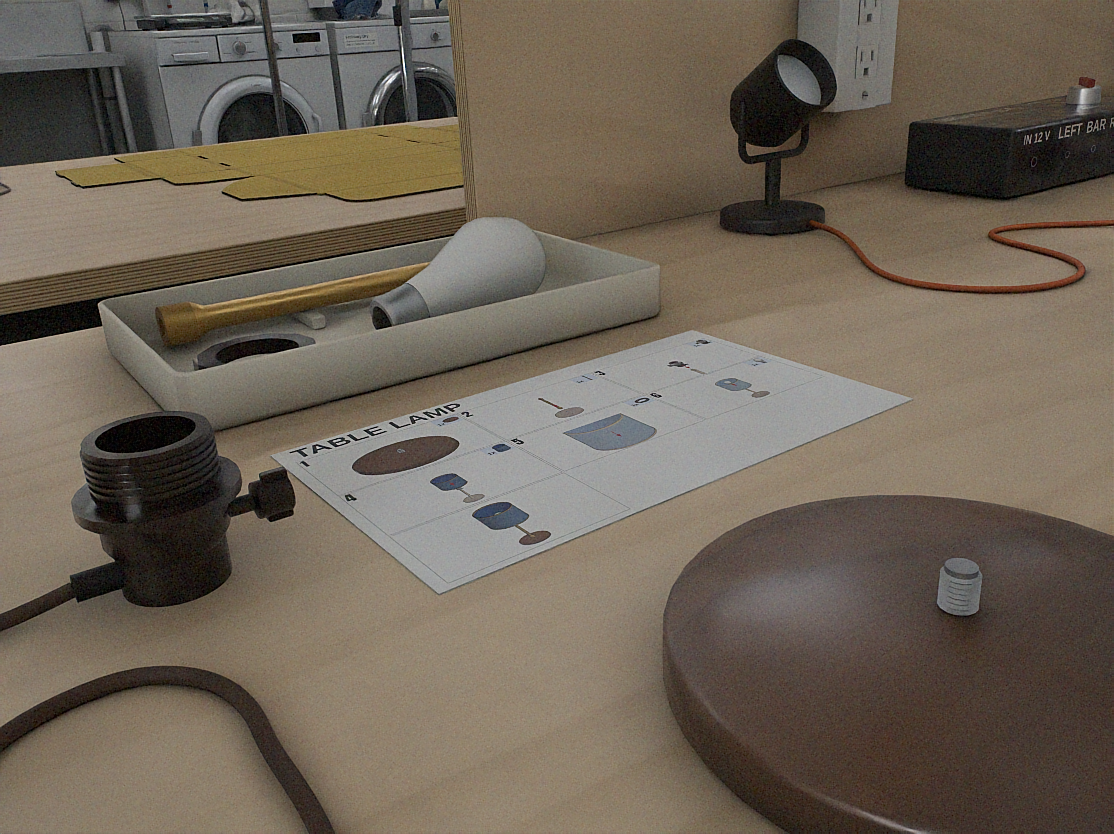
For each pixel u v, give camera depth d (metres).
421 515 0.365
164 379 0.449
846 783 0.209
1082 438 0.400
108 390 0.507
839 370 0.483
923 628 0.251
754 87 0.731
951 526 0.297
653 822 0.226
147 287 0.788
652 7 0.754
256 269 0.833
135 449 0.328
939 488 0.366
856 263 0.666
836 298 0.594
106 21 4.449
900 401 0.442
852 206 0.836
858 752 0.214
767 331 0.543
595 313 0.548
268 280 0.601
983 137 0.820
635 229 0.797
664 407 0.449
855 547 0.288
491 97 0.700
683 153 0.811
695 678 0.244
